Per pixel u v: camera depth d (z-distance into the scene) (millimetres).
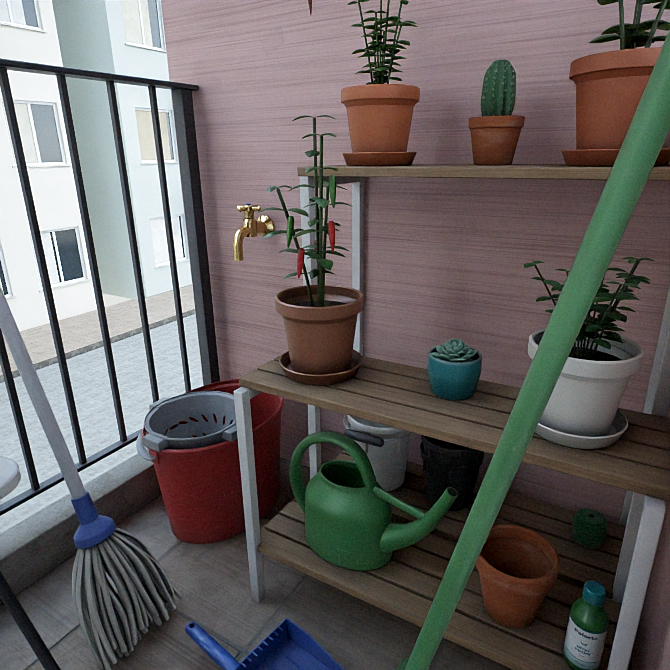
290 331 846
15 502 1043
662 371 729
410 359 1187
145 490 1297
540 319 1010
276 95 1162
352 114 899
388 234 1122
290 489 1365
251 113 1210
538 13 864
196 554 1148
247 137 1235
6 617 998
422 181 1049
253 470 930
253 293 1373
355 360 926
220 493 1132
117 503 1228
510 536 857
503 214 988
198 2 1194
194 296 1409
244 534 1207
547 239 961
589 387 633
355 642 936
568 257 951
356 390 834
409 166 869
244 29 1154
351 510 886
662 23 697
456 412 759
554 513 1056
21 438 1037
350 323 844
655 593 770
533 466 1109
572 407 653
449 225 1048
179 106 1240
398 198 1086
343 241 1185
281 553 961
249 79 1185
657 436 689
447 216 1044
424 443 1044
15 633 963
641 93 677
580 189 909
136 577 923
